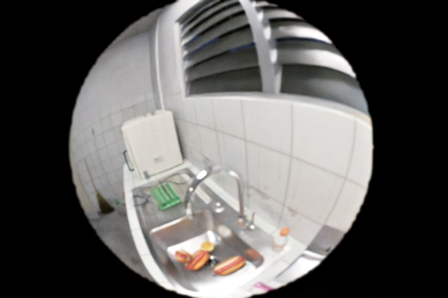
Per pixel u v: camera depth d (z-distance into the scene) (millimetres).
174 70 943
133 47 1392
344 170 252
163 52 1060
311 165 351
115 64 1325
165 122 1047
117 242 1081
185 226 704
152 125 995
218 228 724
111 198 1780
